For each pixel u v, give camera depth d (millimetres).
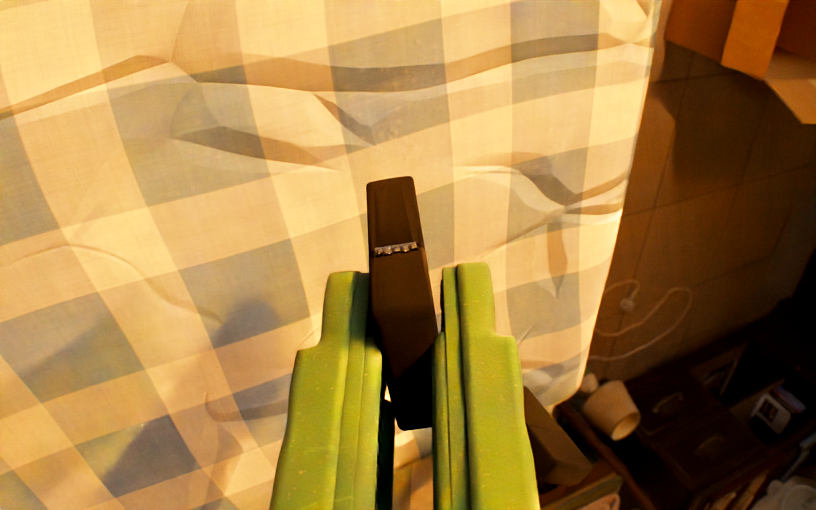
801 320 2537
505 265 259
